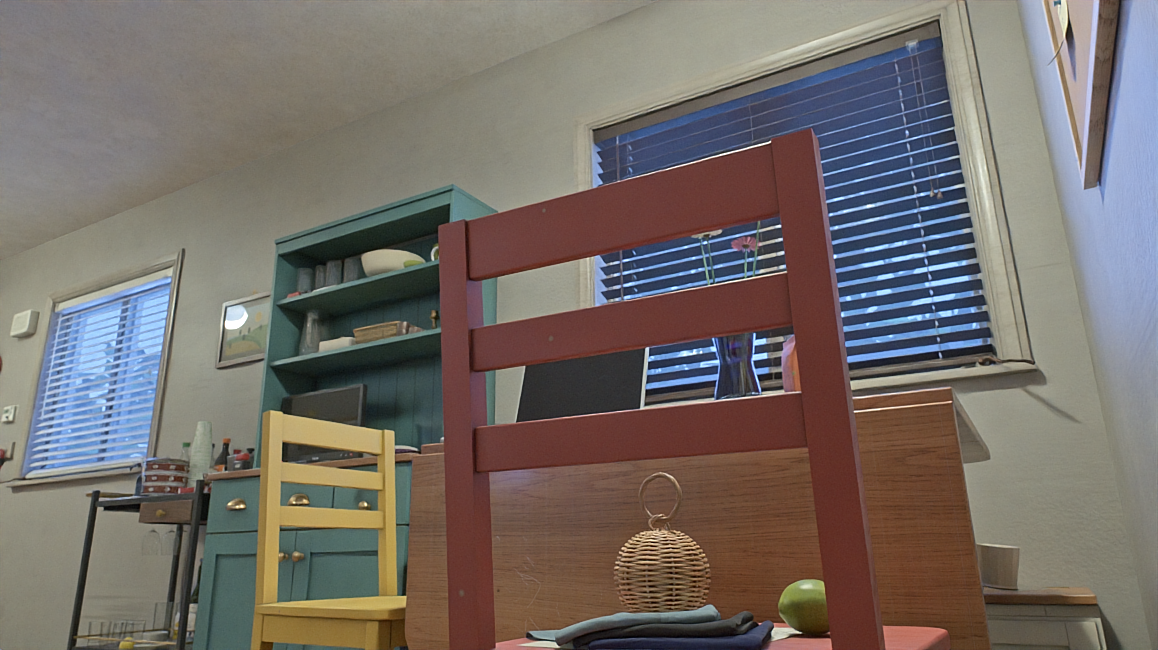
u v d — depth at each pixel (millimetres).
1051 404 1940
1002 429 1982
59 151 3883
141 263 4287
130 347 4432
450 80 3355
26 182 4191
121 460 4022
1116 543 1808
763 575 1072
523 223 777
